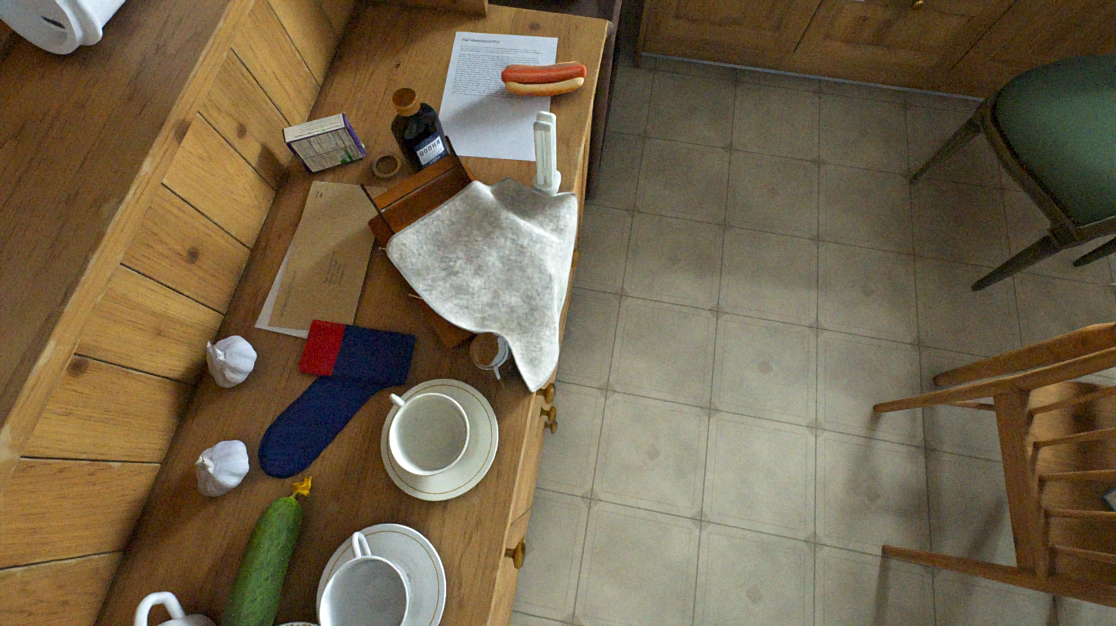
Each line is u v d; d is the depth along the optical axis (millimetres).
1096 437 885
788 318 1598
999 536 1383
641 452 1466
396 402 586
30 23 351
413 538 582
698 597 1341
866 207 1728
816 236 1693
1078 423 1043
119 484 571
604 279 1648
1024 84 1339
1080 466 1015
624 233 1704
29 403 287
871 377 1532
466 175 700
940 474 1438
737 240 1691
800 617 1323
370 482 619
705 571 1361
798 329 1585
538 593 1348
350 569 541
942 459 1451
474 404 635
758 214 1723
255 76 673
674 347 1570
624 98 1892
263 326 685
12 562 471
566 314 1497
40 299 301
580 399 1519
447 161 699
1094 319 1586
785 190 1753
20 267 308
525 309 667
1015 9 1482
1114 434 850
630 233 1704
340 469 624
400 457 570
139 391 577
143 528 604
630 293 1631
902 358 1551
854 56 1724
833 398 1512
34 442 472
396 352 663
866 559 1367
